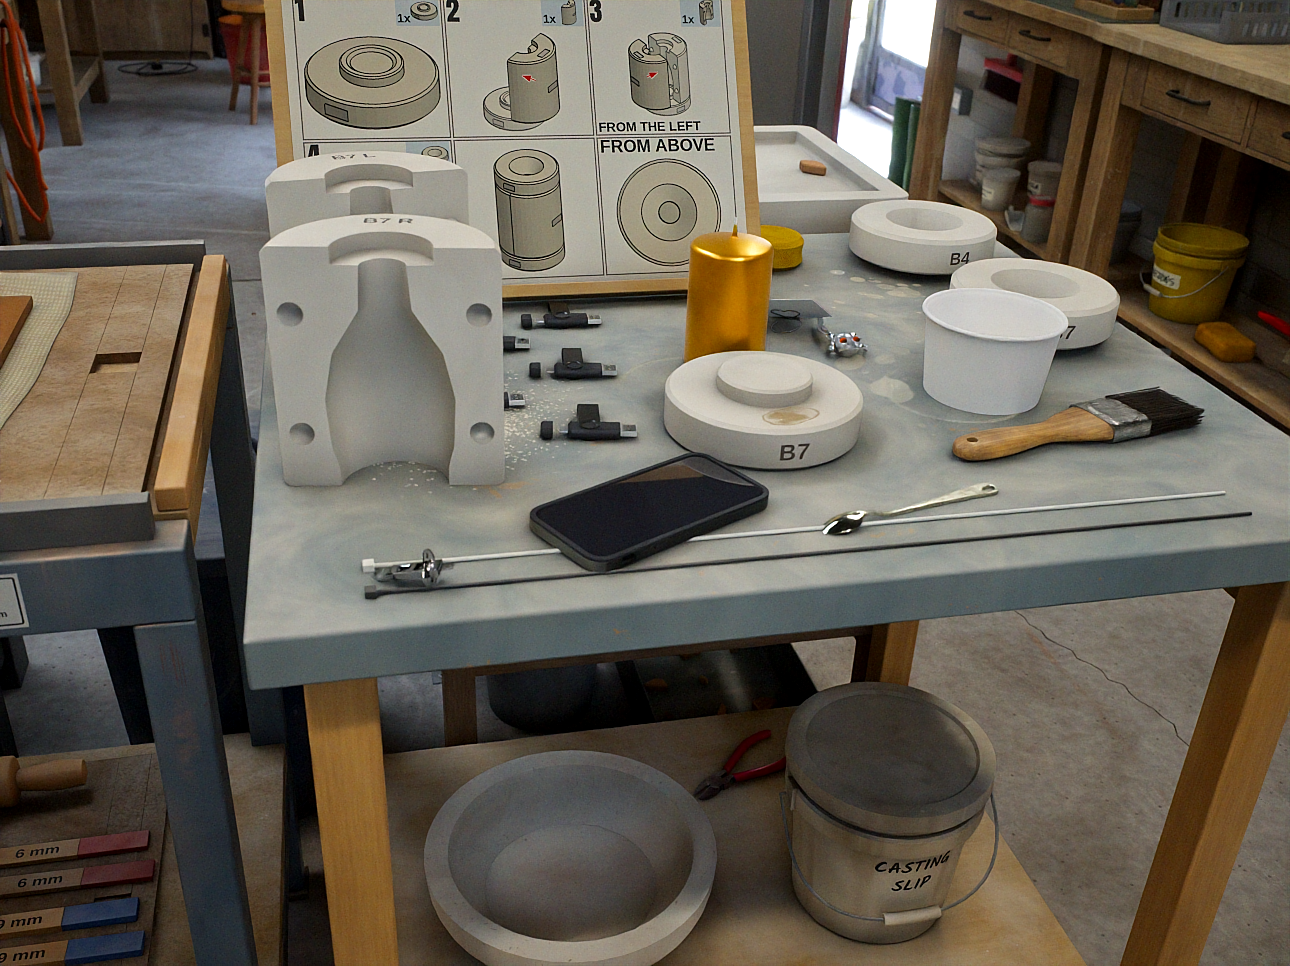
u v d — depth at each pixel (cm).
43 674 203.9
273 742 152.5
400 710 199.4
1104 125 297.3
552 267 119.3
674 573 79.2
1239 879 174.5
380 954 89.2
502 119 118.1
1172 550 84.1
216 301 112.3
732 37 122.8
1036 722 202.8
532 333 113.2
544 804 142.1
